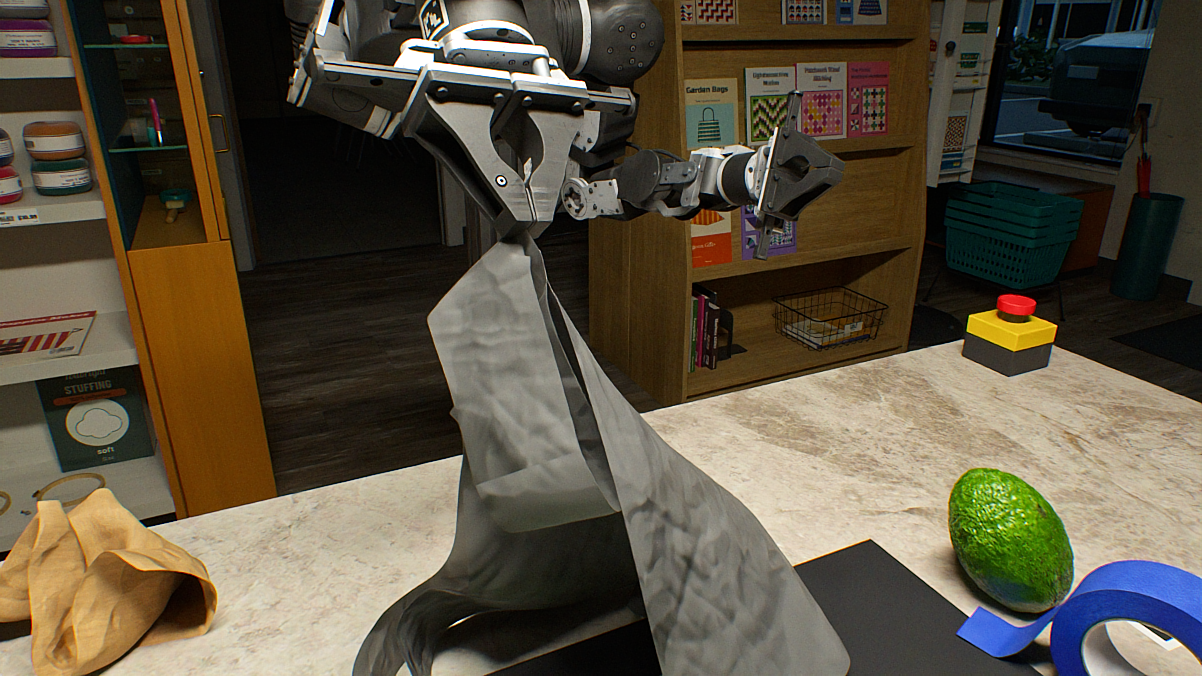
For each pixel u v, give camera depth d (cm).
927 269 391.9
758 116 239.2
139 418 193.6
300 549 59.4
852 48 252.2
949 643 50.3
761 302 288.0
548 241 436.9
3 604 48.5
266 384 265.9
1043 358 90.3
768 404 82.1
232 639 50.8
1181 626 40.5
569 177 103.5
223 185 367.4
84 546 52.6
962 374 89.3
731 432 76.5
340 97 58.5
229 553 58.9
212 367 178.3
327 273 380.6
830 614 52.7
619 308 270.4
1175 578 42.5
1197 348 298.4
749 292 283.7
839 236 264.4
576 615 53.0
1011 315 89.5
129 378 189.5
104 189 157.9
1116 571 44.5
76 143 164.8
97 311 189.3
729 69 233.2
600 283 281.4
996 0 269.8
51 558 48.7
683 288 228.4
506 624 52.2
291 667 48.7
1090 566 58.0
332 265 392.8
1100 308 340.3
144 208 198.6
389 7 46.0
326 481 210.7
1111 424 78.4
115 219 159.7
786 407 81.5
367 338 304.2
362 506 64.7
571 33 84.4
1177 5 332.9
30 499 180.0
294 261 397.9
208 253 169.8
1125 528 62.4
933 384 86.8
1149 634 51.6
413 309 334.6
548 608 53.6
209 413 181.5
